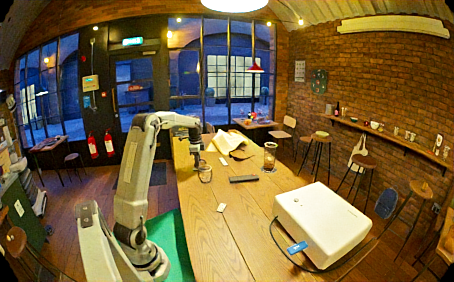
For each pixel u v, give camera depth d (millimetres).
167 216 787
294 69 3255
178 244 627
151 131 469
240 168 951
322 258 332
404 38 1052
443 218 565
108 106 2587
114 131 2743
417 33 826
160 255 480
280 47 3253
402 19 928
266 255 431
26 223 648
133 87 2652
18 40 1031
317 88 2738
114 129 2733
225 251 451
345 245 331
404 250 879
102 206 1810
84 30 1952
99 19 1990
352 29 1720
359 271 936
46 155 2282
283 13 2793
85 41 2040
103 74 2383
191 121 731
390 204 1369
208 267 394
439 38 508
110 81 2470
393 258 875
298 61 3104
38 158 2194
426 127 1032
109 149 2660
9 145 857
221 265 402
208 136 1476
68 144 2354
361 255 352
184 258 562
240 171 919
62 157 2463
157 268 462
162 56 2645
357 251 363
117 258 172
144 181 448
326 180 2484
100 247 108
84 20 1866
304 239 409
